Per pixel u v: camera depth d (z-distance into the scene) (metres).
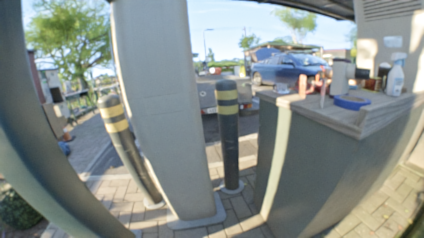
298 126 0.412
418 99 0.296
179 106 0.491
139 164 0.761
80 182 0.412
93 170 1.242
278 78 4.446
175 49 0.423
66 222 0.319
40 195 0.260
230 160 0.889
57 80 2.235
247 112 2.586
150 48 0.405
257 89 5.184
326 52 6.447
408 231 0.315
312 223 0.368
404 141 0.408
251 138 1.783
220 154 1.515
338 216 0.480
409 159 0.732
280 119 0.503
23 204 0.473
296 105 0.392
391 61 0.619
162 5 0.361
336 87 0.398
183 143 0.543
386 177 0.556
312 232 0.458
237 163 0.917
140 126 0.494
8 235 0.339
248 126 2.144
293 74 3.702
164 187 0.619
